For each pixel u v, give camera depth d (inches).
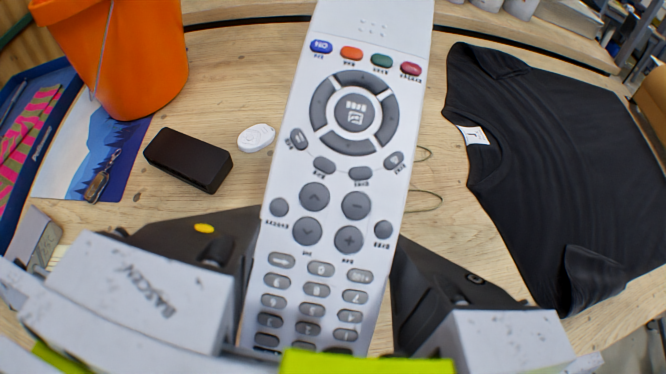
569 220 15.35
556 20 29.73
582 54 27.23
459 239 14.67
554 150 18.44
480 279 3.72
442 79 21.49
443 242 14.55
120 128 17.14
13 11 18.78
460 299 3.04
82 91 19.72
